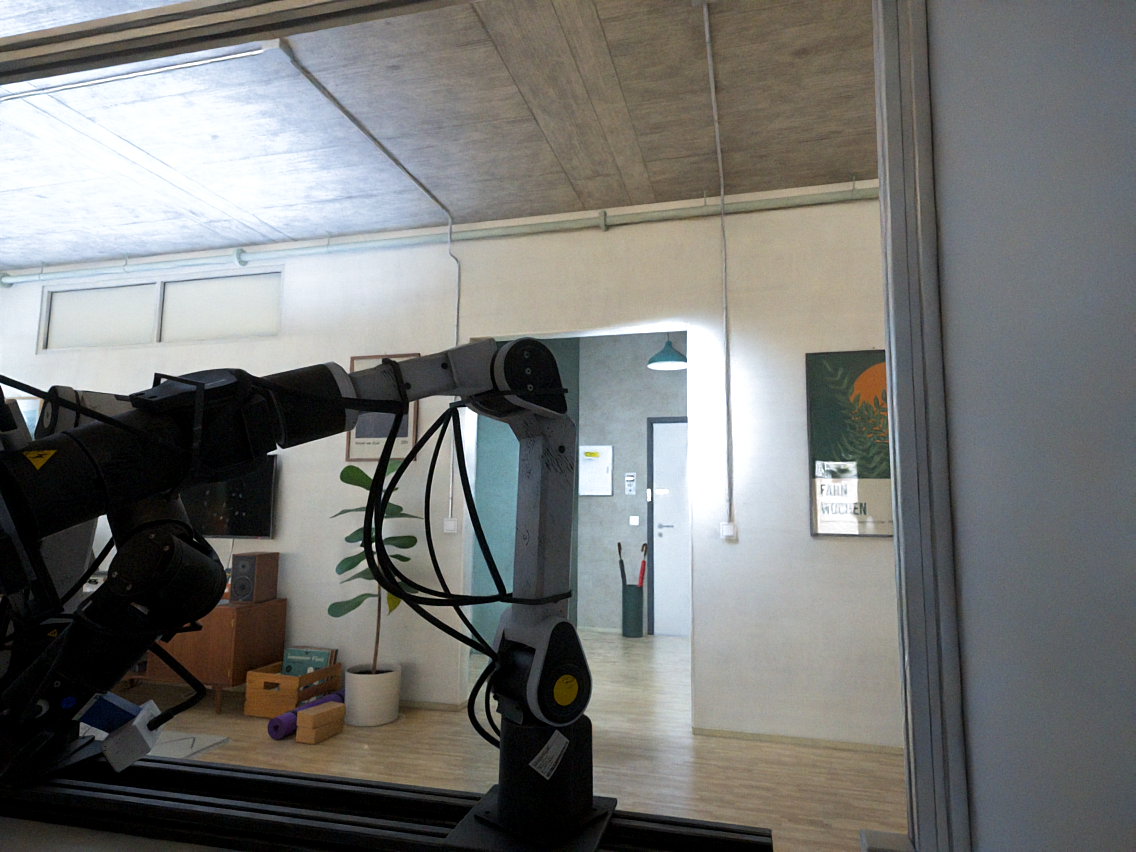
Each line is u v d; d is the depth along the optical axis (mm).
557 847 569
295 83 2977
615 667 5205
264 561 4183
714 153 3512
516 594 645
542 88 2986
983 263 504
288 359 4642
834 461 3640
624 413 6903
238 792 730
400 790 699
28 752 494
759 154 3519
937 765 578
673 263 4010
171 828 651
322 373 524
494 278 4305
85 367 5103
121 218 4405
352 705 3772
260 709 3885
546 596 618
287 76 2930
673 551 6619
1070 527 379
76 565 766
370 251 4569
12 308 5365
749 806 2794
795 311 3795
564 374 6515
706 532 3784
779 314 3816
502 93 3026
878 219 3736
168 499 459
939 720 582
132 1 2514
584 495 6914
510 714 619
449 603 606
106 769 767
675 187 3884
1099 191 343
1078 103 363
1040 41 407
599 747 3458
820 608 3587
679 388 6785
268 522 4435
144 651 552
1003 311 468
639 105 3102
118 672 537
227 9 865
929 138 630
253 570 4107
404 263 4490
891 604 3501
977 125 513
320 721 3507
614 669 5140
